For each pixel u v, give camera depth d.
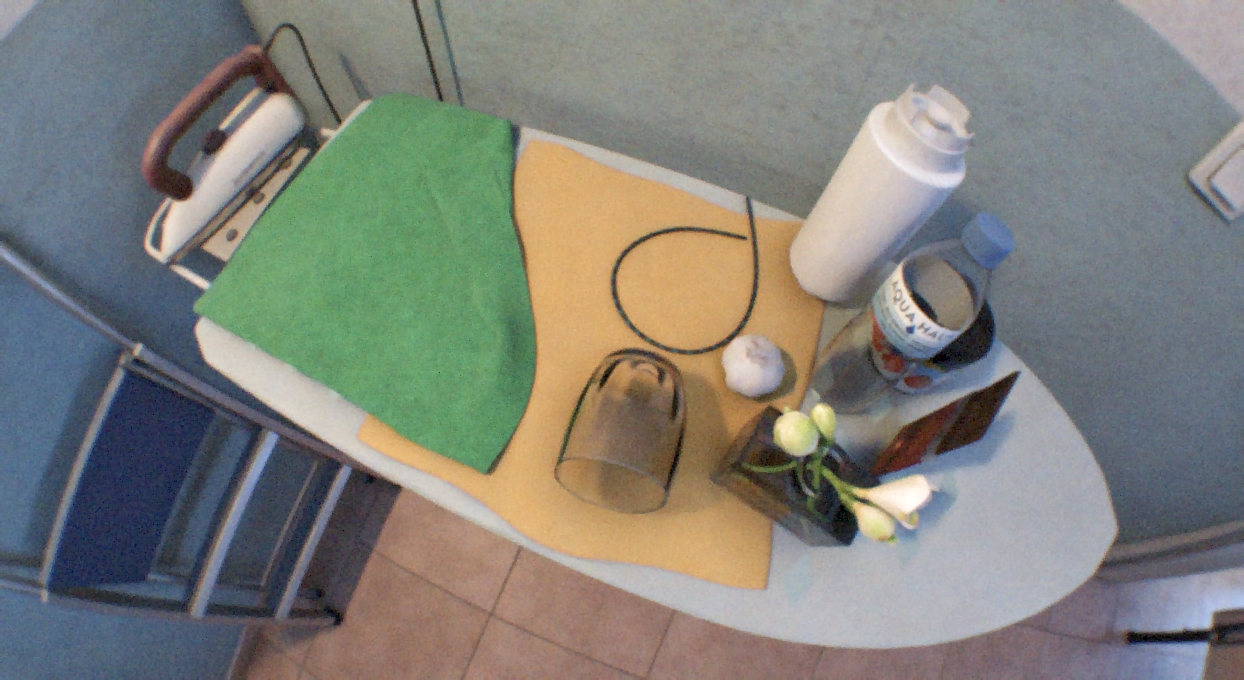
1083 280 0.394
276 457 0.979
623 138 0.542
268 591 0.887
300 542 0.902
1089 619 1.031
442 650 1.054
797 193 0.508
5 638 0.289
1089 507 0.359
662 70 0.437
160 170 0.378
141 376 0.497
